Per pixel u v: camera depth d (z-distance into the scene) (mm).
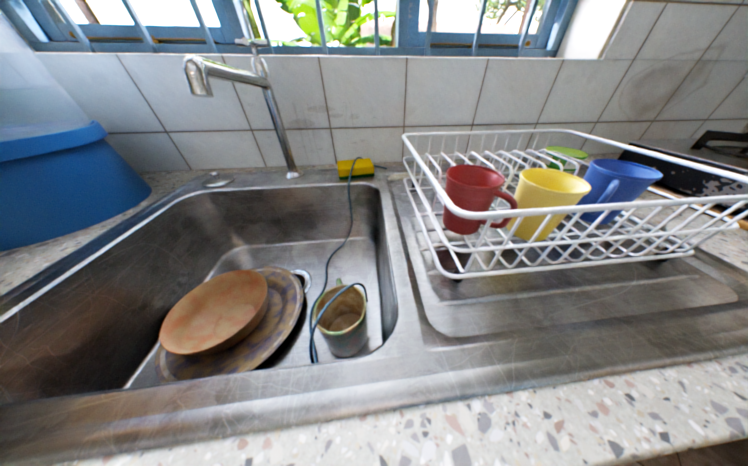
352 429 145
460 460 134
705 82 556
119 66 402
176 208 406
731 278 252
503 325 210
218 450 137
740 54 522
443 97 503
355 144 549
